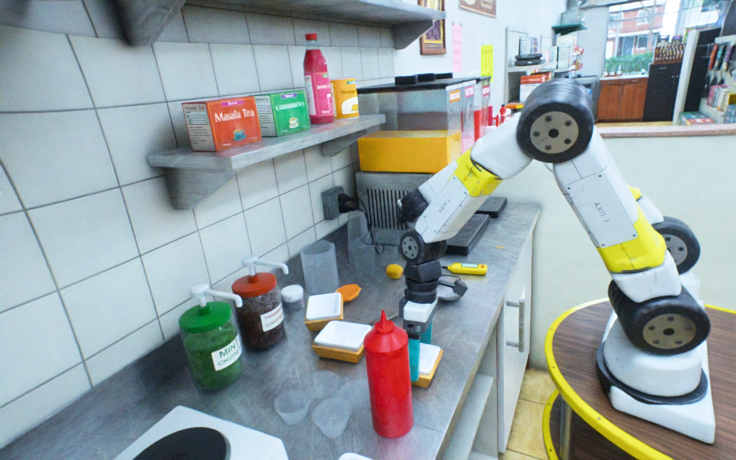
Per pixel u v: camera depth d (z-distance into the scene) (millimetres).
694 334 726
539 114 617
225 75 1097
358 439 799
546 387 2145
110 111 852
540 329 2195
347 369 984
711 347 980
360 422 836
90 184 829
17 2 748
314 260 1489
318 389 931
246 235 1198
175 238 998
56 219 786
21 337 765
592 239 709
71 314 819
